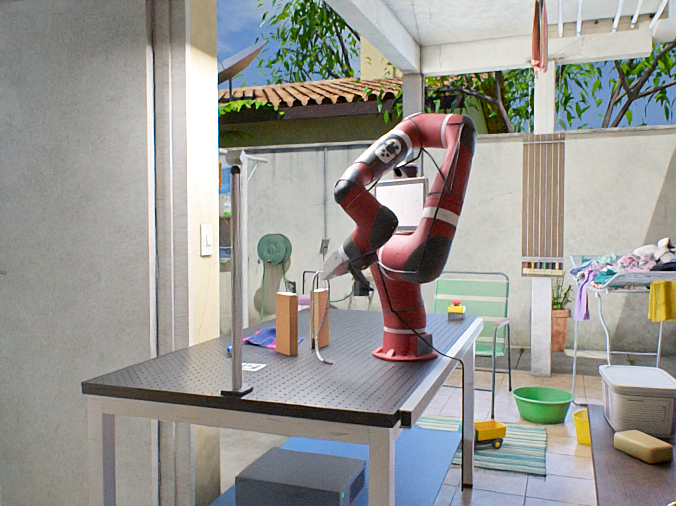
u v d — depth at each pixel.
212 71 2.431
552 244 4.828
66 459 2.452
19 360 2.508
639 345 5.793
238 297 1.493
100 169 2.346
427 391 1.549
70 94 2.377
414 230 1.865
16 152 2.471
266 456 2.279
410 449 2.648
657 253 3.202
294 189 6.976
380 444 1.364
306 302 6.643
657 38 4.561
